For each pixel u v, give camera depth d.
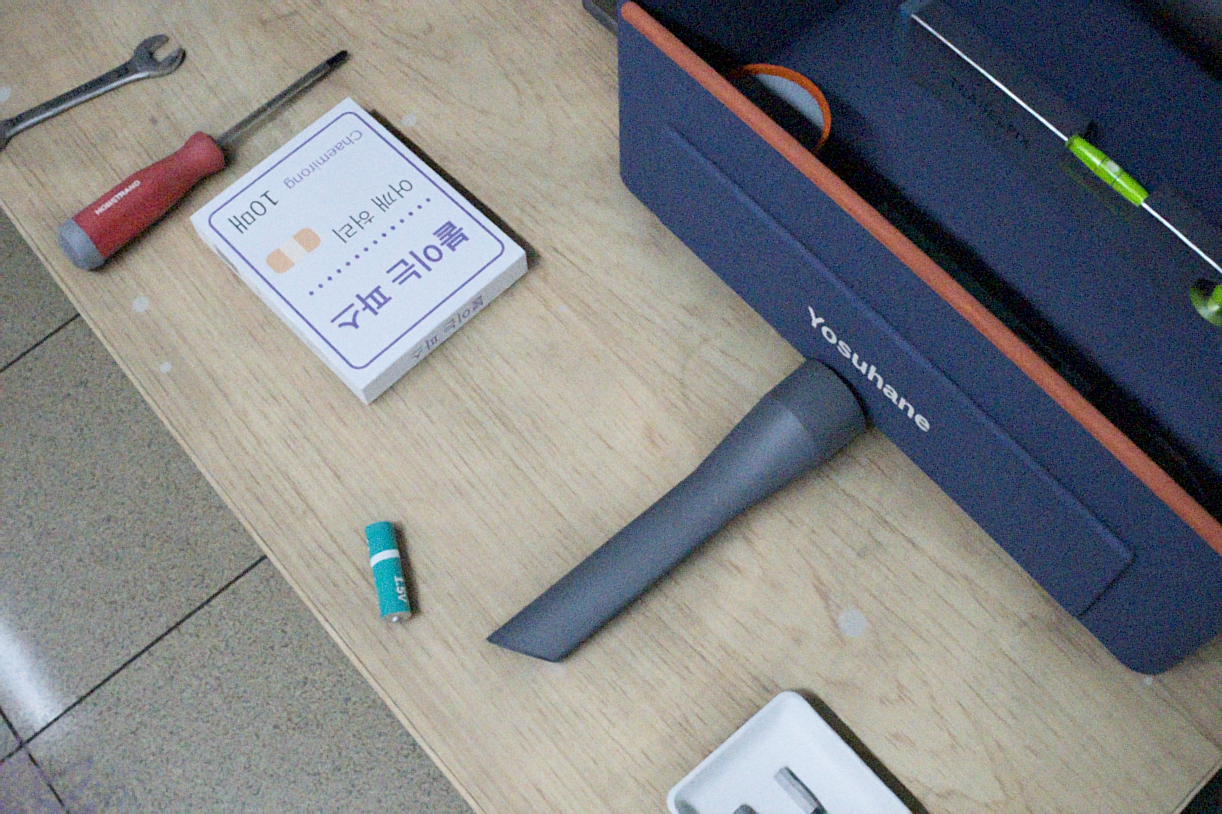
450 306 0.717
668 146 0.674
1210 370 0.711
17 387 1.711
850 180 0.765
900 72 0.798
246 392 0.720
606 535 0.683
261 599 1.587
